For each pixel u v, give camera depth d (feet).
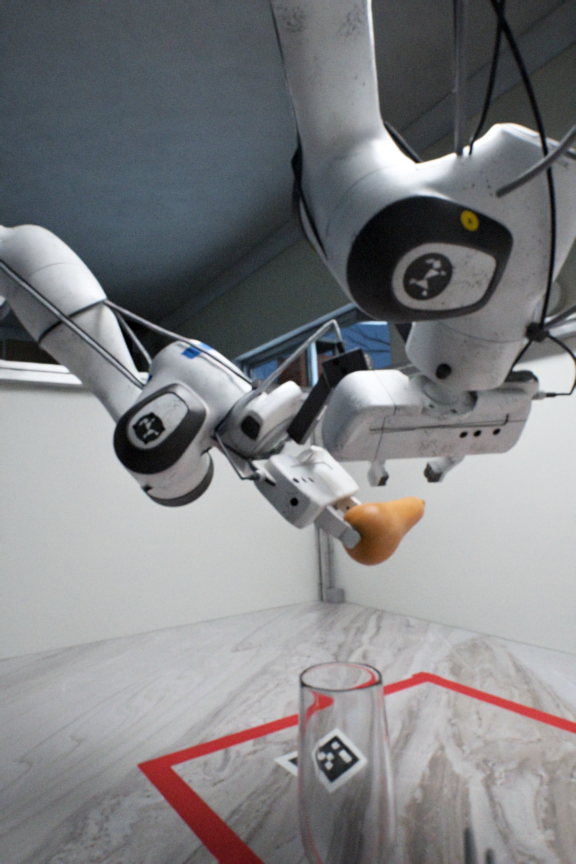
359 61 1.191
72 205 8.300
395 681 2.998
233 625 4.409
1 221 8.681
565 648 3.359
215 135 6.817
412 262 1.100
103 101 6.145
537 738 2.270
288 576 5.111
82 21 5.102
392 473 4.643
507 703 2.636
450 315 1.218
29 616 3.860
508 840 1.637
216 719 2.600
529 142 1.096
